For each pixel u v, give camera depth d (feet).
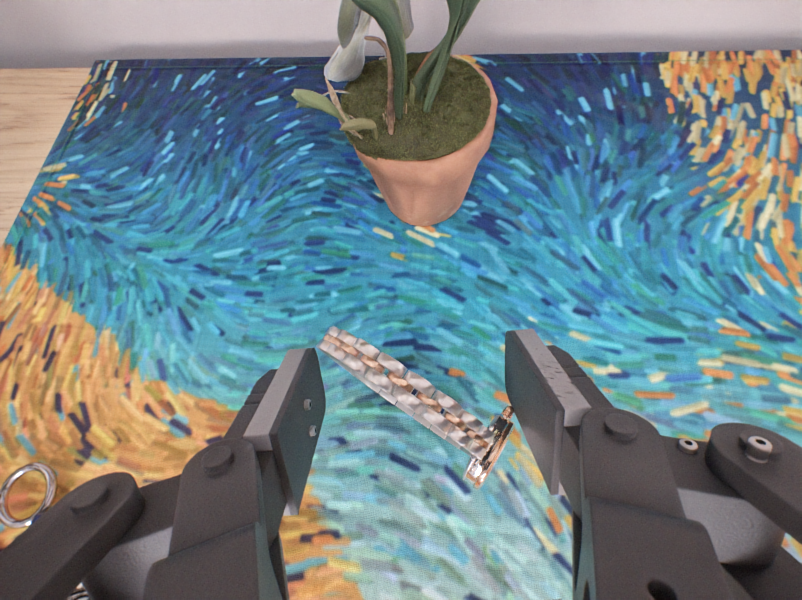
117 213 0.619
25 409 0.515
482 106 0.414
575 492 0.235
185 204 0.614
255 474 0.210
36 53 0.825
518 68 0.658
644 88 0.620
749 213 0.528
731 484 0.191
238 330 0.530
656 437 0.208
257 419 0.259
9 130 0.714
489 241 0.546
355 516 0.437
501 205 0.565
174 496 0.221
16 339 0.553
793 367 0.455
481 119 0.410
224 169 0.633
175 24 0.737
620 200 0.552
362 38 0.396
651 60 0.640
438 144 0.394
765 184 0.542
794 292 0.485
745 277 0.497
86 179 0.650
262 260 0.566
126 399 0.508
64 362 0.534
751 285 0.493
